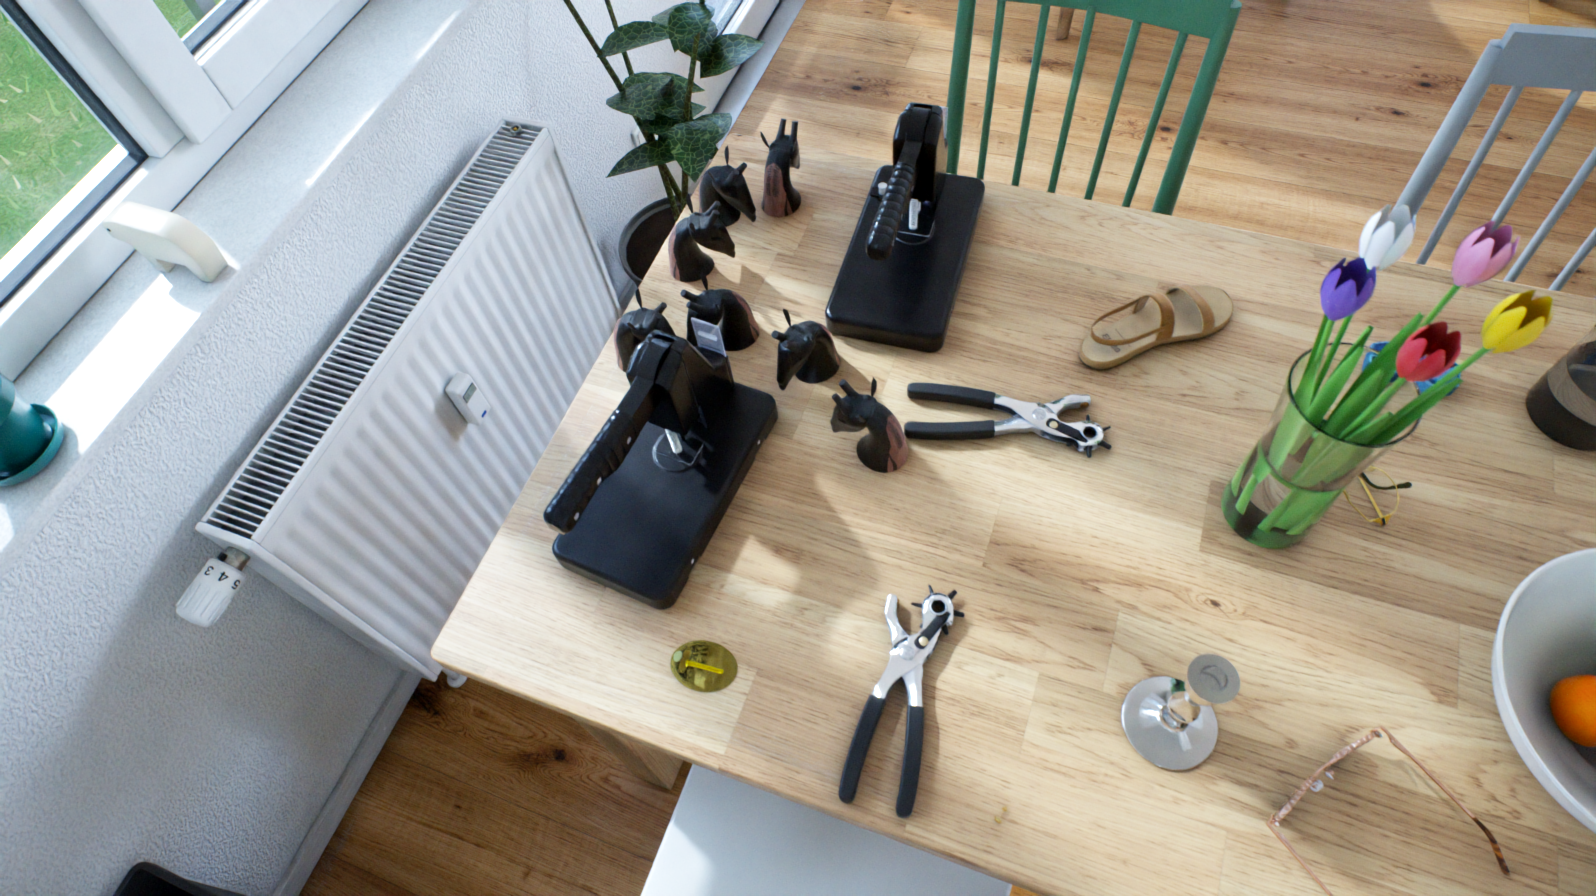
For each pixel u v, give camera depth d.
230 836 1.396
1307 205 2.154
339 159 1.220
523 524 1.050
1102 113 2.376
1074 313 1.132
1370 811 0.817
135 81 1.101
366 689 1.621
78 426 1.016
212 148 1.220
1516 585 0.909
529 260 1.539
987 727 0.887
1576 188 1.251
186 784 1.289
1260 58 2.431
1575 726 0.795
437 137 1.427
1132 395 1.064
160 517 1.140
